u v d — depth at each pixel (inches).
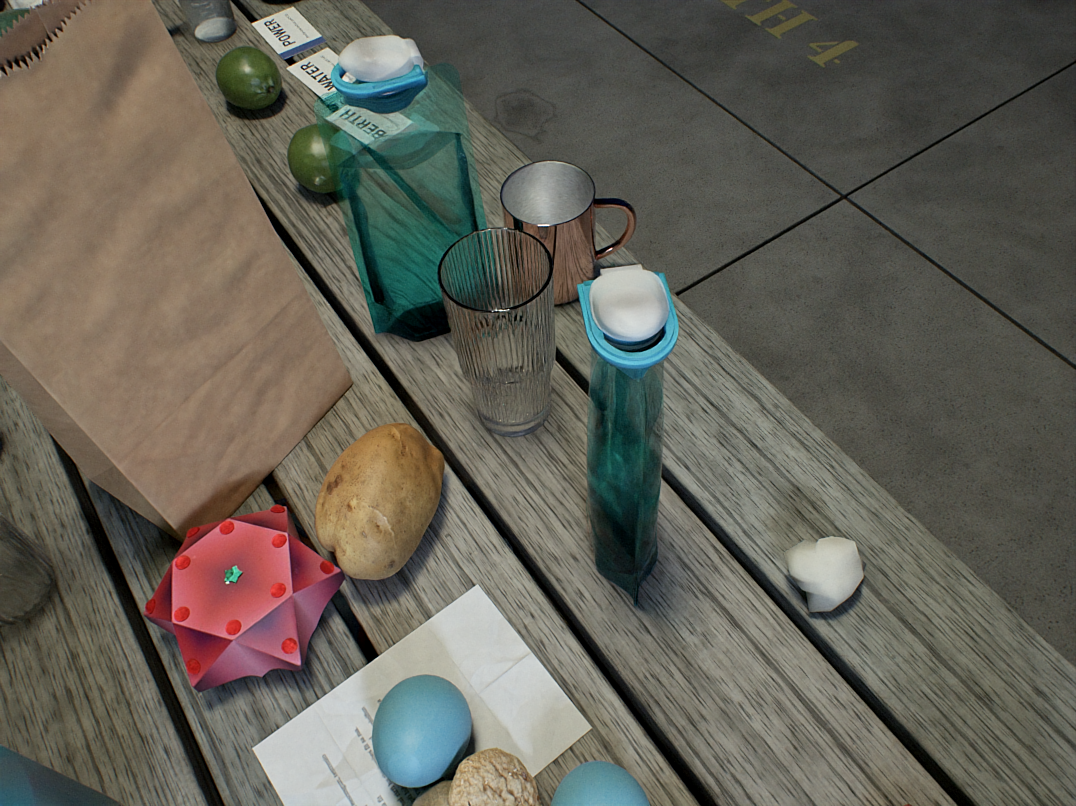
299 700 23.29
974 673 22.68
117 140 19.76
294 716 23.06
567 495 26.32
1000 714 22.08
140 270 21.28
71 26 18.21
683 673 23.11
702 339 29.38
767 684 22.83
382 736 20.29
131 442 22.68
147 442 23.11
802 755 21.80
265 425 26.42
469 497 26.50
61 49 18.19
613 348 16.99
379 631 24.25
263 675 23.66
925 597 23.90
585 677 23.20
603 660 24.07
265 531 23.62
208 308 23.27
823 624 23.64
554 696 22.93
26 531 26.69
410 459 24.40
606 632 23.86
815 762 21.69
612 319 17.39
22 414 29.23
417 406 28.69
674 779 21.65
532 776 21.85
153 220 21.12
